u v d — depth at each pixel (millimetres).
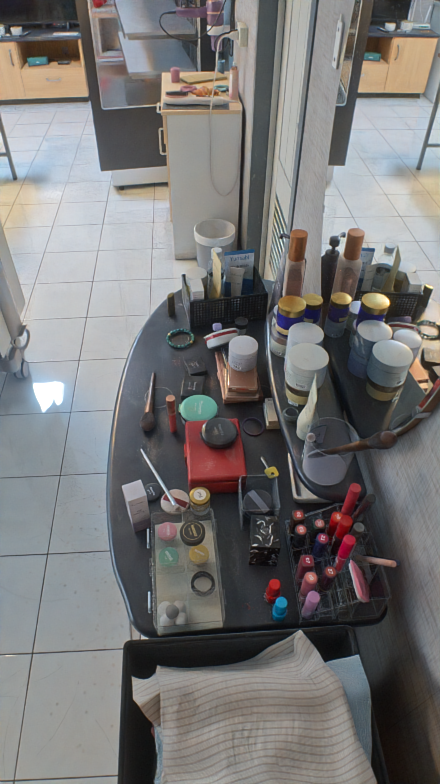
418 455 700
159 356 1184
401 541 770
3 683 1348
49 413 2017
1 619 1466
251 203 2298
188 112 2240
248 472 963
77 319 2425
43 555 1606
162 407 1075
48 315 2446
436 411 643
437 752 664
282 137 1964
